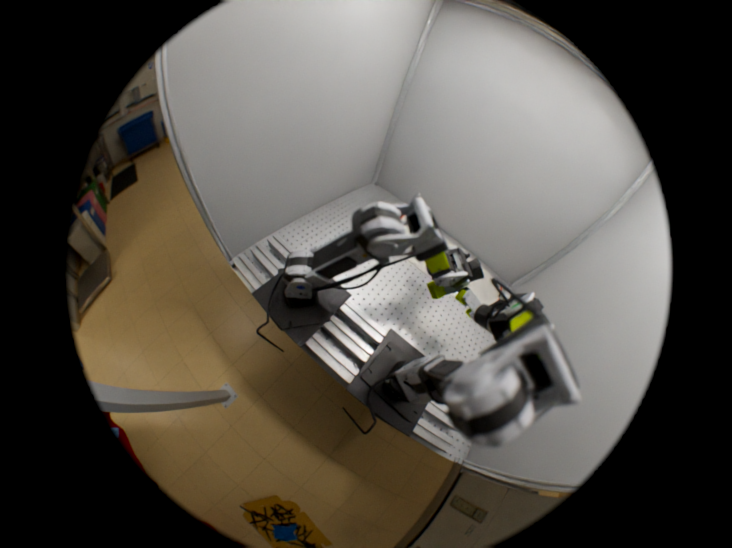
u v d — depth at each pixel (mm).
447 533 404
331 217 742
